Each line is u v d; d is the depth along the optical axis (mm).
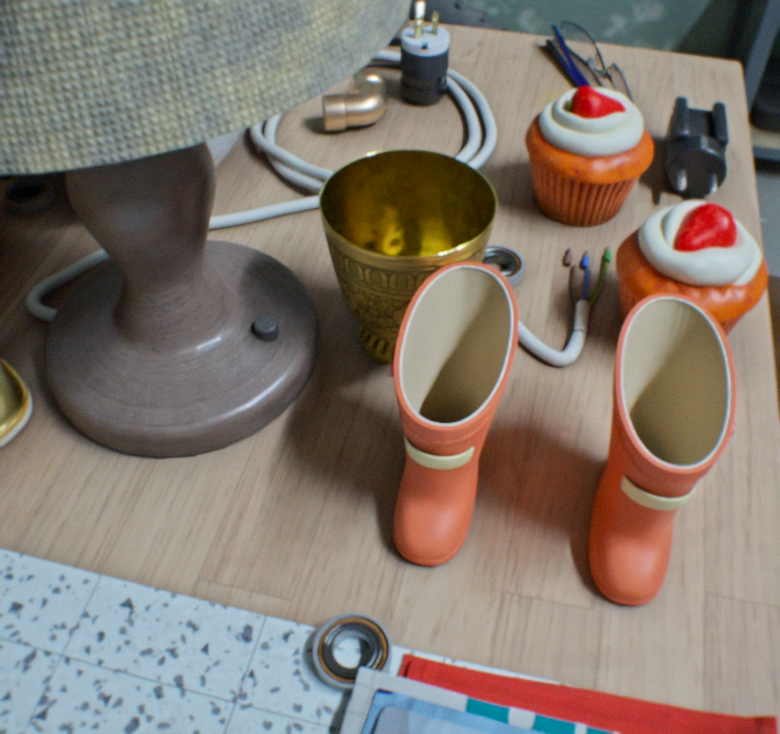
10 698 313
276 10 223
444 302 367
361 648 327
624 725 300
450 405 390
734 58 2133
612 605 342
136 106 216
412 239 440
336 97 561
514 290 469
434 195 421
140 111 217
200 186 344
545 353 429
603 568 339
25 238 503
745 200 526
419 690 307
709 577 350
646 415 369
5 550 356
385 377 426
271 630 333
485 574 352
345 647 328
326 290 470
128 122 217
